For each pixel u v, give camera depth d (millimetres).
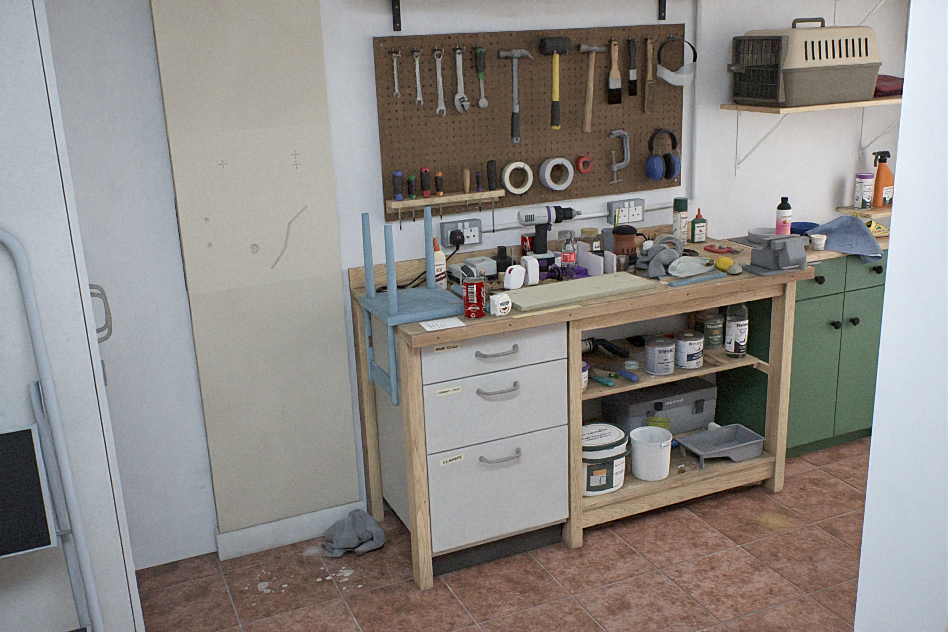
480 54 3200
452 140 3266
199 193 2936
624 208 3598
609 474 3272
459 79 3201
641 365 3509
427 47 3148
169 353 3083
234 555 3273
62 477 2006
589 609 2903
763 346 3713
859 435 3982
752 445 3499
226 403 3141
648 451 3341
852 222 3683
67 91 2771
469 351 2883
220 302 3048
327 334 3223
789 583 2993
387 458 3322
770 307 3641
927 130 779
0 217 1925
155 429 3127
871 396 3879
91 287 2491
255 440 3214
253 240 3041
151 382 3083
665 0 3479
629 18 3453
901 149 806
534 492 3115
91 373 2075
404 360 2825
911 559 863
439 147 3254
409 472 2951
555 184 3402
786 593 2942
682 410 3720
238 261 3038
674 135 3565
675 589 2987
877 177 4015
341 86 3091
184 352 3102
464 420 2938
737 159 3804
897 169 814
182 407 3145
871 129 4054
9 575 2113
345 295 3278
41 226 1960
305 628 2869
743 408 3887
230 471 3206
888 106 4060
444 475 2958
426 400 2866
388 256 2790
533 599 2966
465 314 2866
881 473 882
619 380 3371
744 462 3486
